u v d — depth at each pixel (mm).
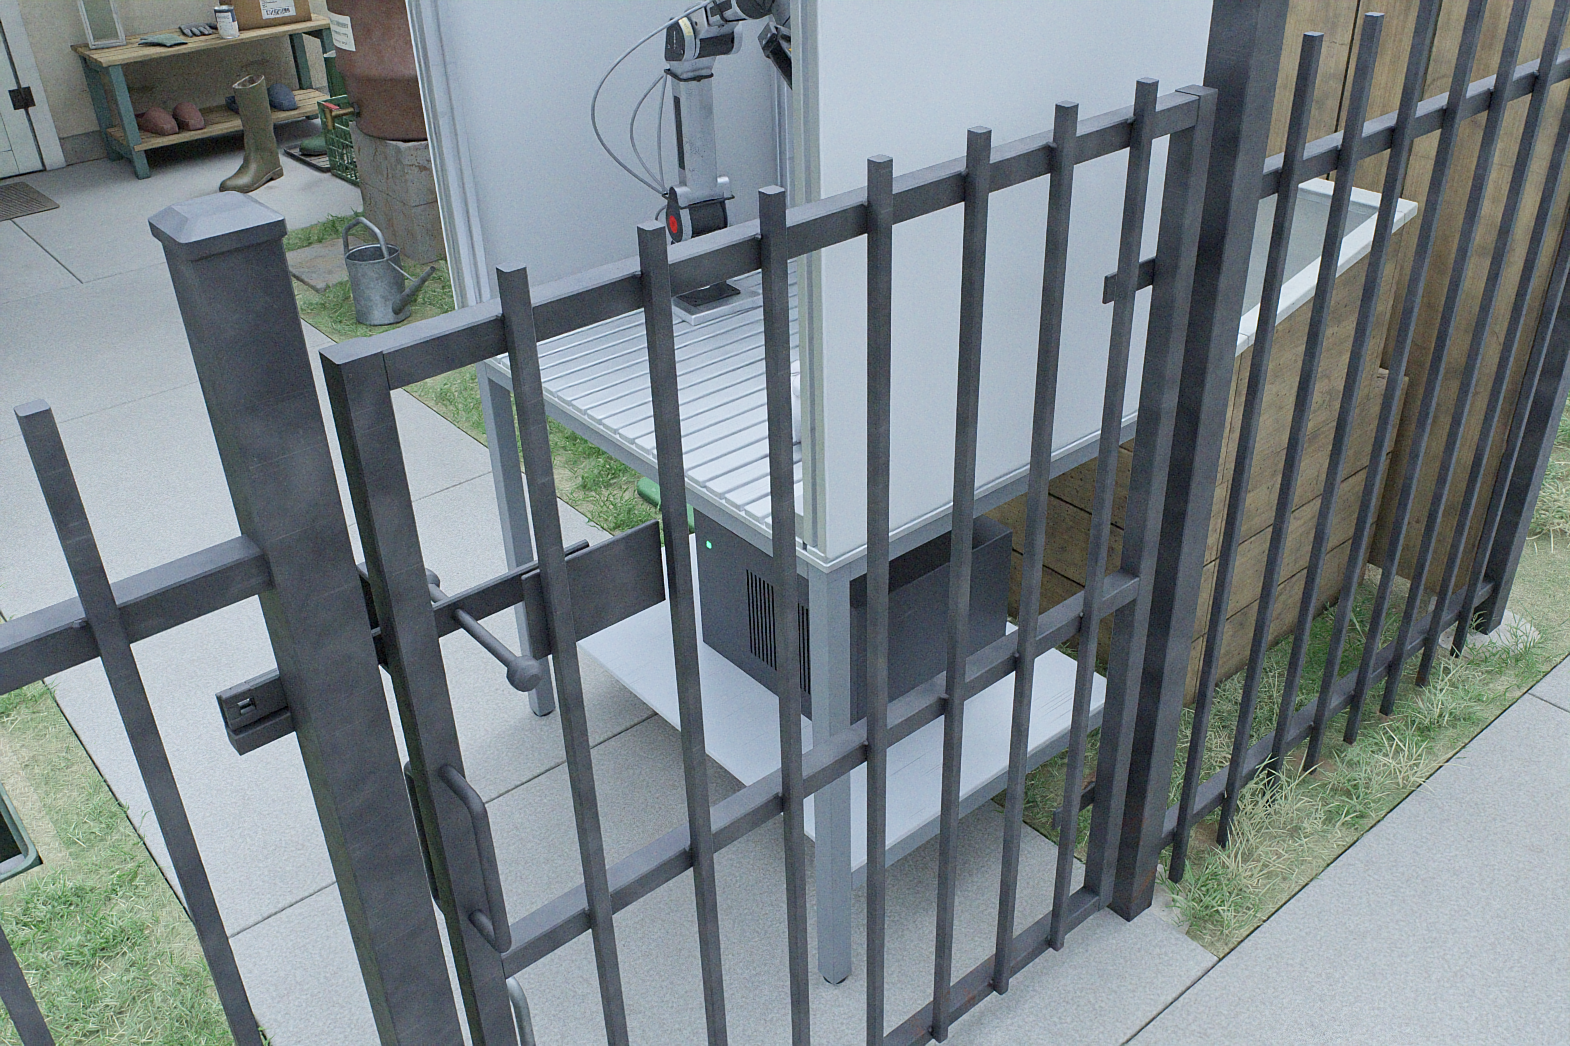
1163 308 1521
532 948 1239
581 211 2190
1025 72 1464
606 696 2544
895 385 1523
